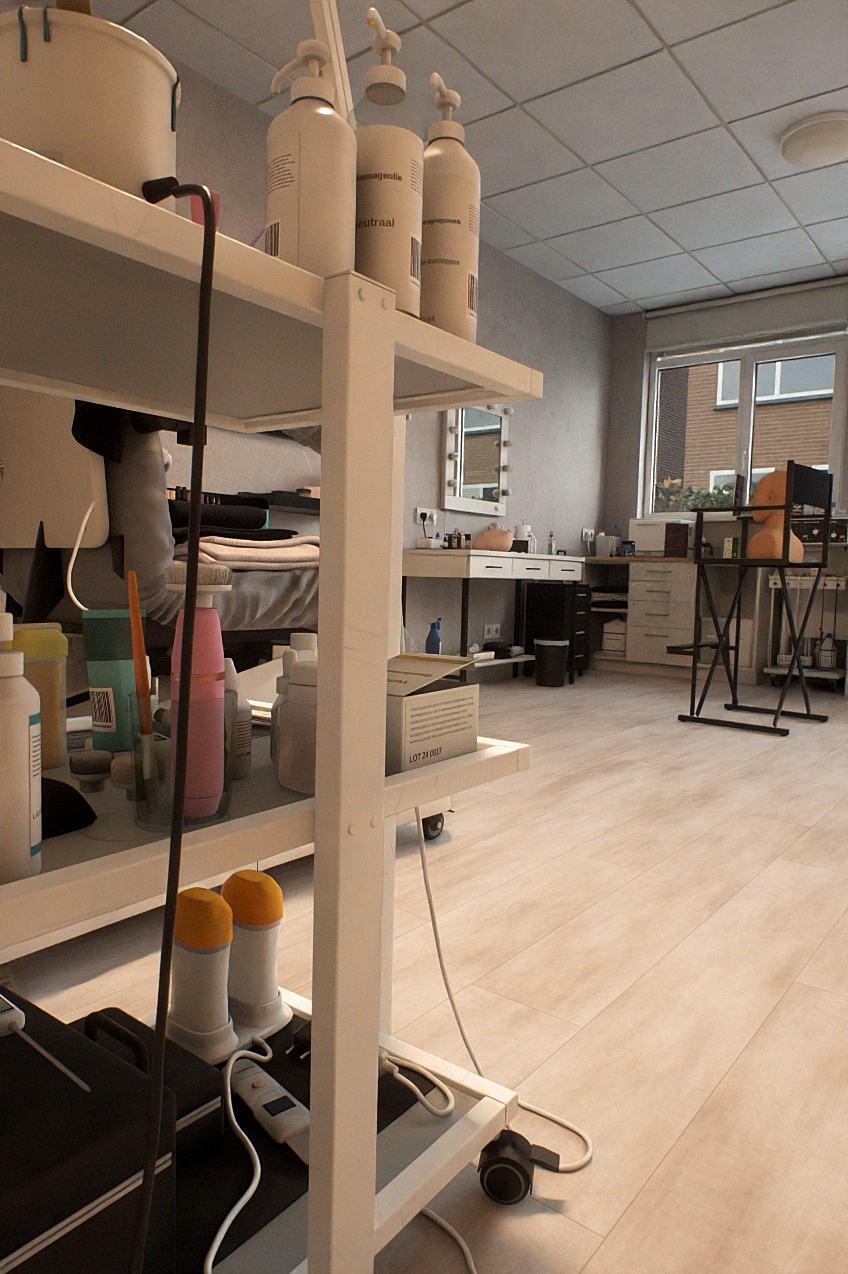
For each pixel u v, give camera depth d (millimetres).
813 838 2084
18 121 465
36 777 467
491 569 4198
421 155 691
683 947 1443
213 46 3074
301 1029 952
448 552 4102
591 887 1713
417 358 683
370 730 602
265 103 3439
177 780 467
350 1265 623
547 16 2863
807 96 3293
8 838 453
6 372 803
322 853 593
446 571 4127
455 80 3246
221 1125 793
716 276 5275
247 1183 743
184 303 617
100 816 593
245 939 980
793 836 2096
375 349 580
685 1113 992
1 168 395
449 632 4776
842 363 5282
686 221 4460
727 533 5686
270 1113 816
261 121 3493
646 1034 1163
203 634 566
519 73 3191
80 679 1746
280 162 617
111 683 706
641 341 6006
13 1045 682
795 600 5336
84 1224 566
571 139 3658
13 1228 525
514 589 5296
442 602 4705
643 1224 819
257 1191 734
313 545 1856
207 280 460
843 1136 958
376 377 583
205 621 567
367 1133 630
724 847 1995
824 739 3431
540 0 2785
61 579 1564
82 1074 645
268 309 599
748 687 5089
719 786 2592
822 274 5171
